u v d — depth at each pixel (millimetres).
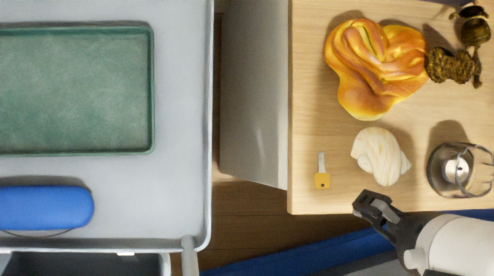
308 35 711
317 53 712
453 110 747
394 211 588
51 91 699
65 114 701
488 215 1534
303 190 700
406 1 740
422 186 733
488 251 387
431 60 680
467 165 723
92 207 679
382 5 733
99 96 710
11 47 690
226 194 1545
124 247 694
